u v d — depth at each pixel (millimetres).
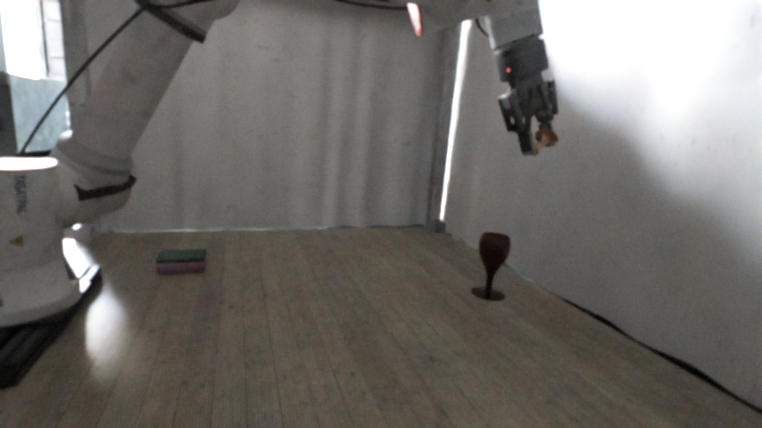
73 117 952
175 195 1118
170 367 532
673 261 642
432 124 1323
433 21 594
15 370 472
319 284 833
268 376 529
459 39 1222
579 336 695
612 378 580
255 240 1091
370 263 978
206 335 614
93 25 974
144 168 1070
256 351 582
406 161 1313
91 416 440
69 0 908
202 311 686
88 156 643
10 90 1104
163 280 797
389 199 1332
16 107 1131
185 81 1052
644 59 693
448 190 1310
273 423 449
